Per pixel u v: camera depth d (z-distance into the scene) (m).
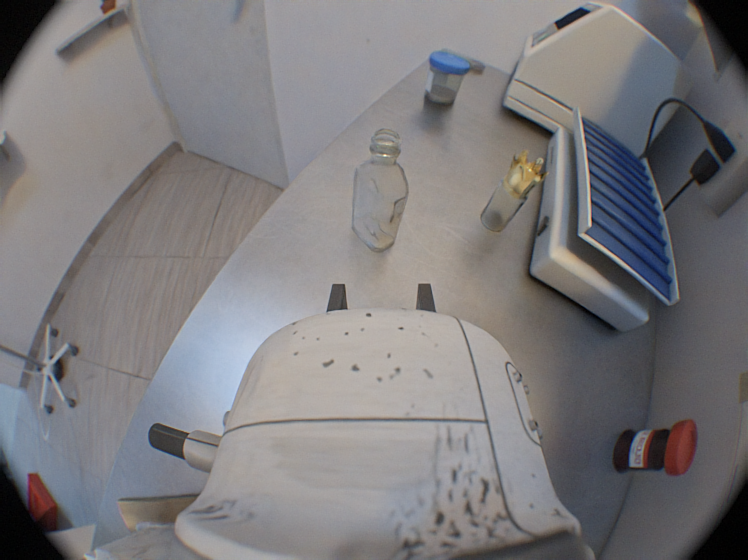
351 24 0.544
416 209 0.279
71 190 0.845
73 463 0.605
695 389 0.151
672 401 0.179
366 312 0.063
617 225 0.197
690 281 0.214
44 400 0.632
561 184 0.258
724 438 0.078
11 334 0.562
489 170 0.320
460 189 0.299
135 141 1.143
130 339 0.975
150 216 1.261
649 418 0.203
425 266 0.253
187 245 1.211
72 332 0.909
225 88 0.925
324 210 0.268
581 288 0.224
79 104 0.649
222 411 0.182
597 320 0.247
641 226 0.204
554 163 0.292
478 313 0.238
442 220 0.277
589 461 0.182
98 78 0.669
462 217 0.282
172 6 0.559
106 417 0.790
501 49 0.460
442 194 0.292
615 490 0.164
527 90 0.345
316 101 0.822
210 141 1.308
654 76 0.192
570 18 0.246
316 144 1.001
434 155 0.319
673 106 0.201
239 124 1.098
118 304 1.031
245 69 0.808
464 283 0.249
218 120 1.126
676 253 0.255
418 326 0.058
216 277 0.227
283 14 0.558
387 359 0.050
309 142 1.006
